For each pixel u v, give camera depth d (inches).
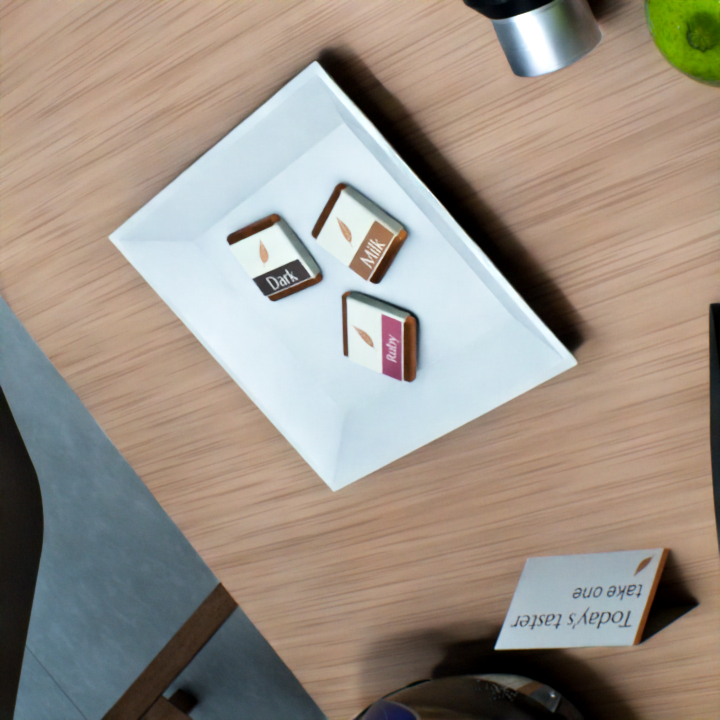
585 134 26.43
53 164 33.64
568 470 30.37
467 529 32.64
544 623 30.85
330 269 30.75
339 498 34.22
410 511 33.26
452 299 29.52
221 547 37.28
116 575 103.66
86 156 32.99
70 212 34.12
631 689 32.51
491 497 31.82
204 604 92.49
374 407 31.86
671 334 27.52
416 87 27.76
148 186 32.47
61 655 112.68
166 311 34.10
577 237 27.56
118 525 100.63
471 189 28.25
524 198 27.74
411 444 31.10
